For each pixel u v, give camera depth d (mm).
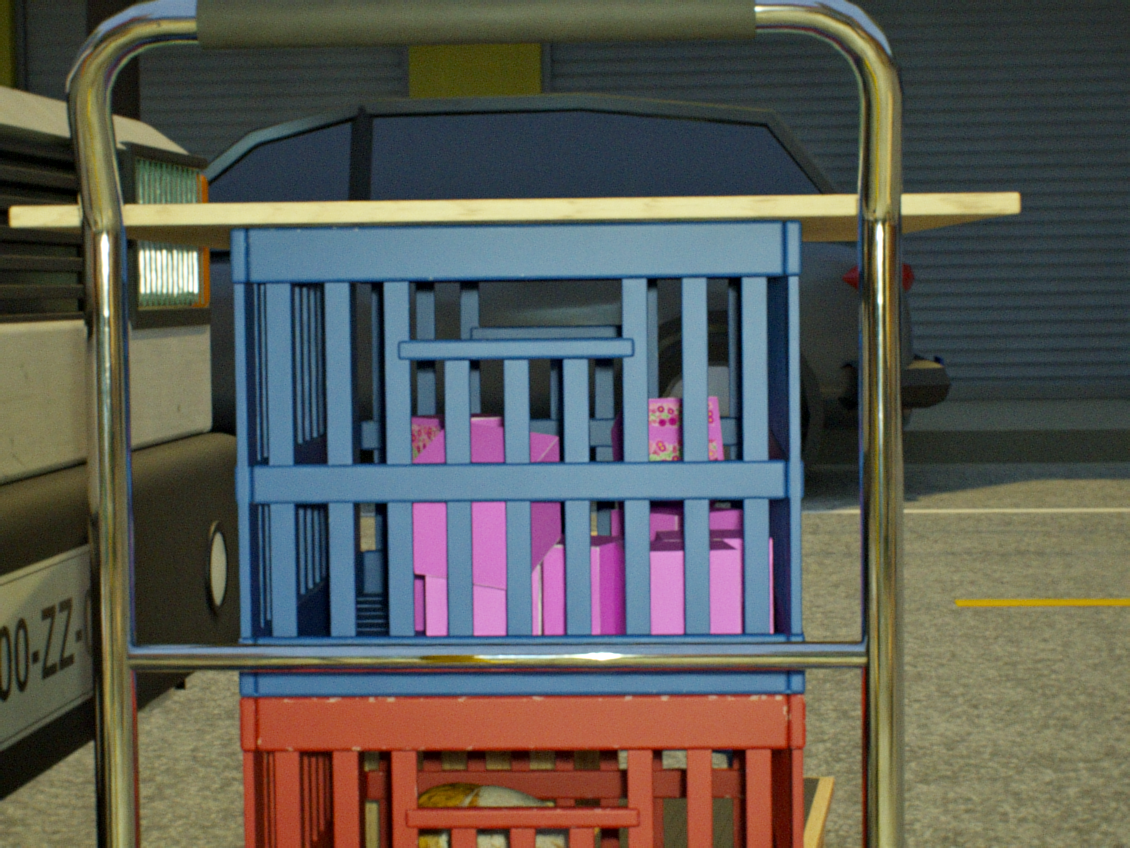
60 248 2500
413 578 1635
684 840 2507
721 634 1628
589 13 1370
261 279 1627
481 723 1635
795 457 1617
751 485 1619
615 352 1619
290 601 1639
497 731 1635
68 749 2149
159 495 2454
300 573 1871
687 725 1629
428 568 1691
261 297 1713
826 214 1528
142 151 2586
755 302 1615
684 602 1729
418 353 1625
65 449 2312
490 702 1634
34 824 3694
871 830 1440
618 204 1528
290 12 1380
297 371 1863
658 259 1614
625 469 1622
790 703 1625
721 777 2178
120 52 1398
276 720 1641
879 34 1376
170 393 2714
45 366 2251
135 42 1395
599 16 1369
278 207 1531
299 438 1866
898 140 1402
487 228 1618
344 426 1631
